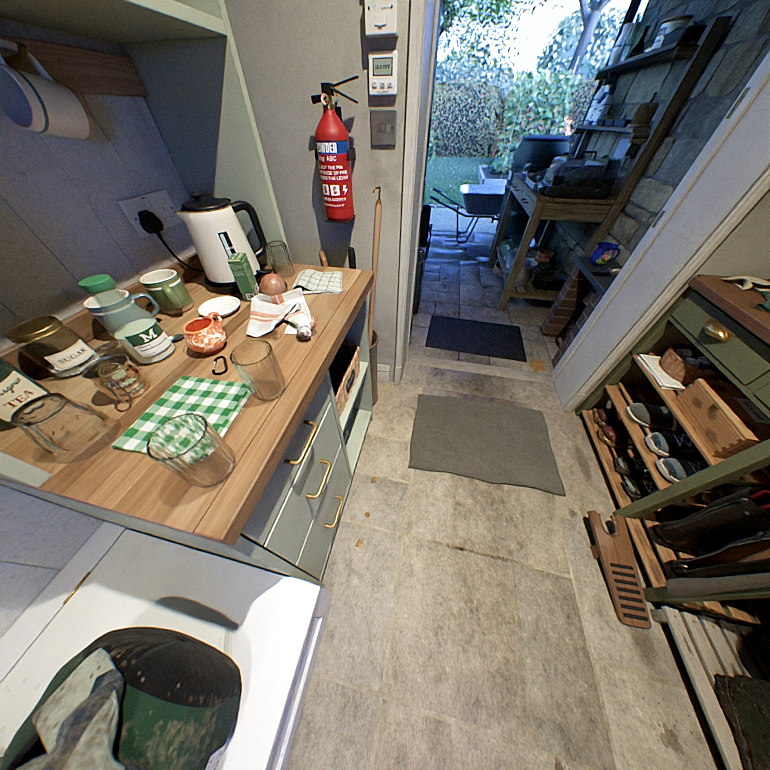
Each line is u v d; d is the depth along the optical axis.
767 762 0.621
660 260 1.022
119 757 0.312
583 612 0.918
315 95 0.773
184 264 0.787
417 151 0.885
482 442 1.391
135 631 0.431
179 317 0.676
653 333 1.081
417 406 1.560
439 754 0.715
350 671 0.823
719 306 0.823
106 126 0.587
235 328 0.639
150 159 0.682
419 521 1.127
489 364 1.839
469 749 0.721
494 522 1.123
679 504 0.934
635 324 1.104
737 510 0.762
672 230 0.989
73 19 0.445
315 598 0.588
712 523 0.828
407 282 1.199
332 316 0.677
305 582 0.609
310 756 0.714
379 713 0.765
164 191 0.719
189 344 0.535
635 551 1.045
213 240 0.675
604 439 1.302
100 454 0.401
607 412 1.359
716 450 0.804
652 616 0.905
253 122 0.643
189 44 0.563
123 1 0.378
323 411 0.684
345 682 0.808
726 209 0.809
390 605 0.934
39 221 0.512
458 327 2.156
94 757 0.281
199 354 0.569
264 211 0.782
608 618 0.907
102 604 0.583
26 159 0.485
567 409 1.520
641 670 0.821
